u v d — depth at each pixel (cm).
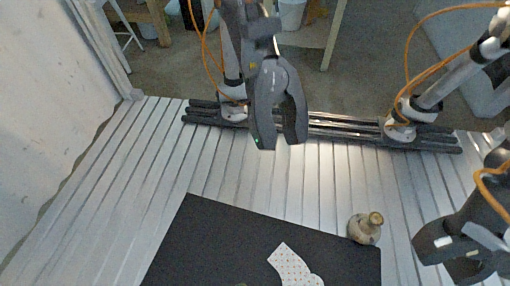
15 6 58.1
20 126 62.5
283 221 68.9
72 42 74.5
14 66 59.2
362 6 312.6
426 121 76.2
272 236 66.4
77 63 76.4
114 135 88.2
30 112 64.7
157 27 237.7
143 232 67.2
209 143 86.0
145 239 66.0
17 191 64.4
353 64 236.6
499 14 45.7
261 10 34.6
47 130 70.3
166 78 223.3
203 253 63.7
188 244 65.0
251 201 74.1
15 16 58.7
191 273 60.8
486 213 41.1
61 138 74.9
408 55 245.9
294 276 60.0
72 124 77.3
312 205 72.1
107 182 76.6
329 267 61.7
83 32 78.7
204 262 62.3
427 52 249.1
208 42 260.4
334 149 84.5
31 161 66.5
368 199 73.7
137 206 71.8
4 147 59.6
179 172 80.2
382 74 227.2
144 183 77.7
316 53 247.8
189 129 89.9
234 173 78.7
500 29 45.1
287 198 73.4
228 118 88.1
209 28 267.3
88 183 76.3
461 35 218.3
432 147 82.5
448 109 199.1
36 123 67.0
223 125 90.2
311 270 61.2
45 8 65.2
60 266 62.0
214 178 77.5
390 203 72.4
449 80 60.3
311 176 78.0
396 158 82.2
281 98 34.8
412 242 51.2
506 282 60.0
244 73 33.5
